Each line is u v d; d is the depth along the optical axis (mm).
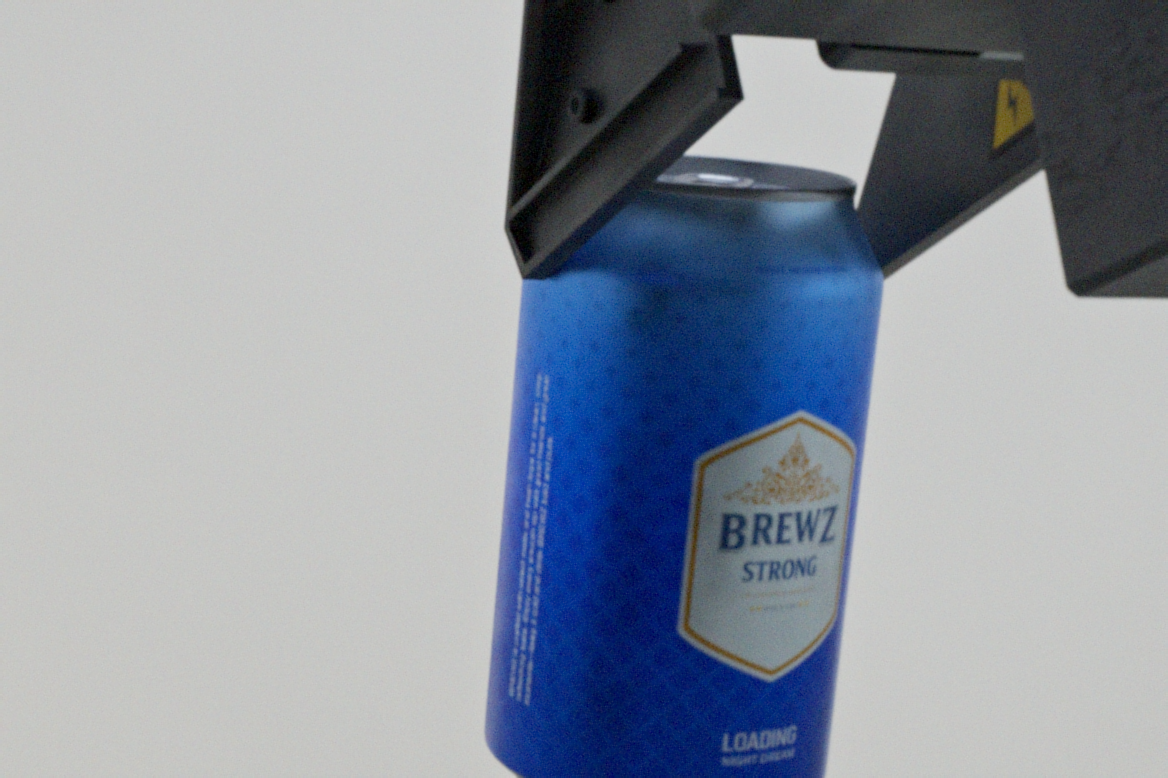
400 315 1124
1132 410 1079
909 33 350
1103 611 1079
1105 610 1078
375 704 1121
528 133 413
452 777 1116
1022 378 1085
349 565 1124
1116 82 282
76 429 1143
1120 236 282
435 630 1118
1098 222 286
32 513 1145
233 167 1136
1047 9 294
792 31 344
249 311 1133
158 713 1135
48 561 1143
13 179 1150
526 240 422
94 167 1145
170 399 1137
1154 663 1075
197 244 1137
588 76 400
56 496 1144
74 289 1145
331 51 1131
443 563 1118
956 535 1088
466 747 1115
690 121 366
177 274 1138
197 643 1133
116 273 1142
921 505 1090
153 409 1138
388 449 1123
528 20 403
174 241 1139
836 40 349
